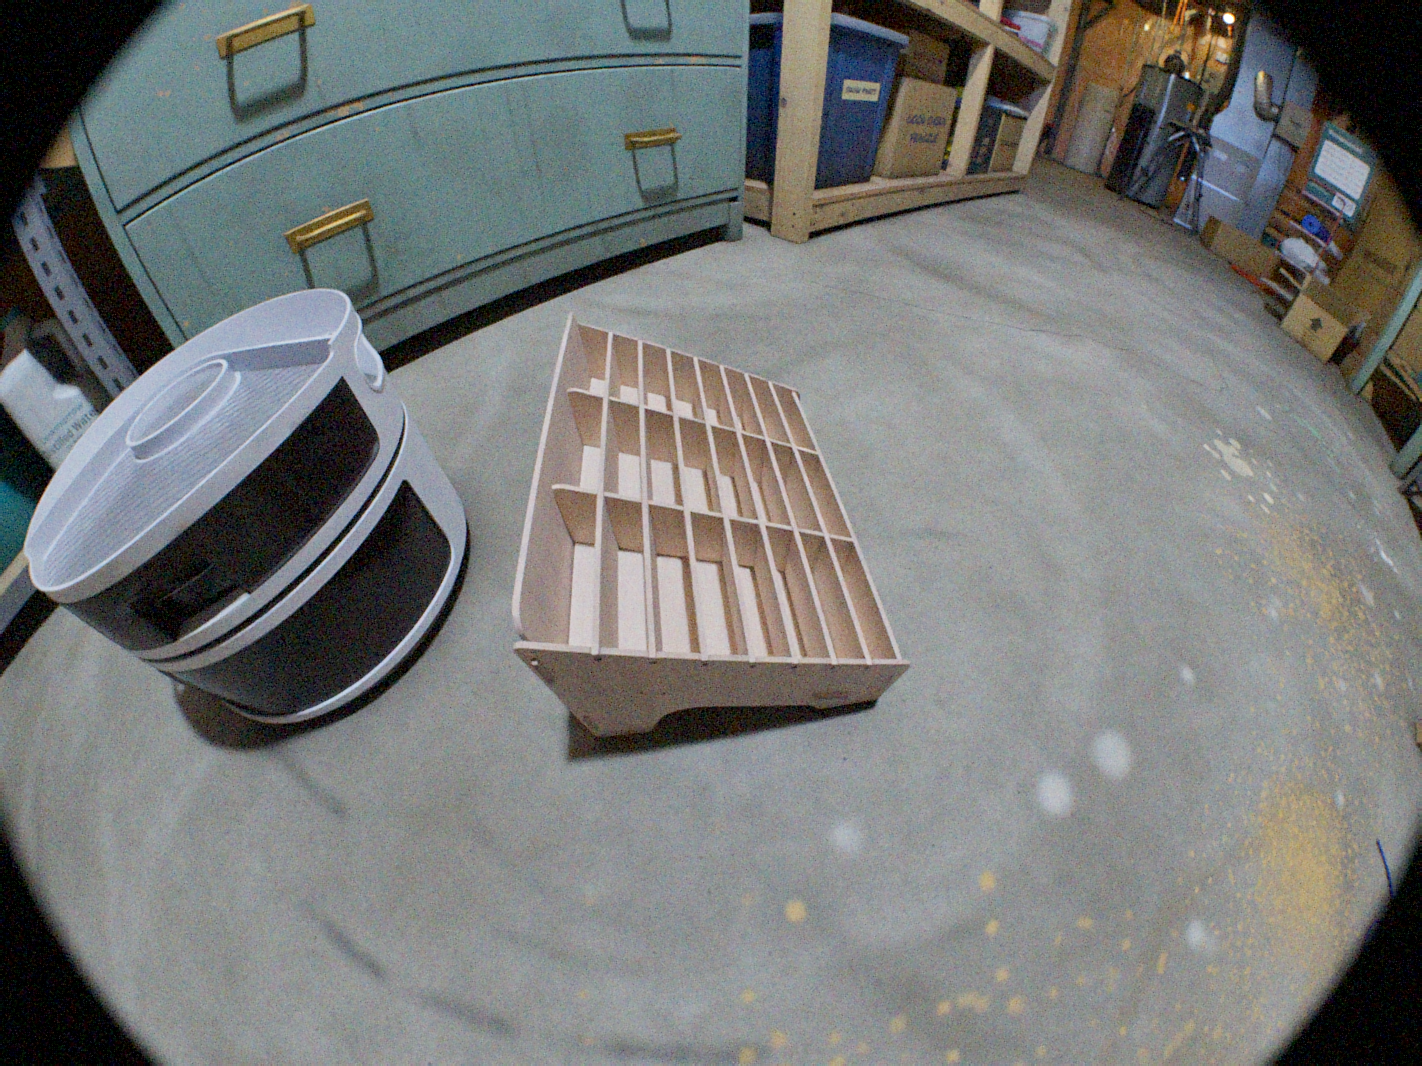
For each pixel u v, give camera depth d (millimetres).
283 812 259
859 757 304
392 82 371
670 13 522
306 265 443
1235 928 180
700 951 230
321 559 239
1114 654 343
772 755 307
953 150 1247
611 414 326
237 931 193
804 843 270
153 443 191
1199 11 1337
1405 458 518
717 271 841
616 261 888
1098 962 198
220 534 177
